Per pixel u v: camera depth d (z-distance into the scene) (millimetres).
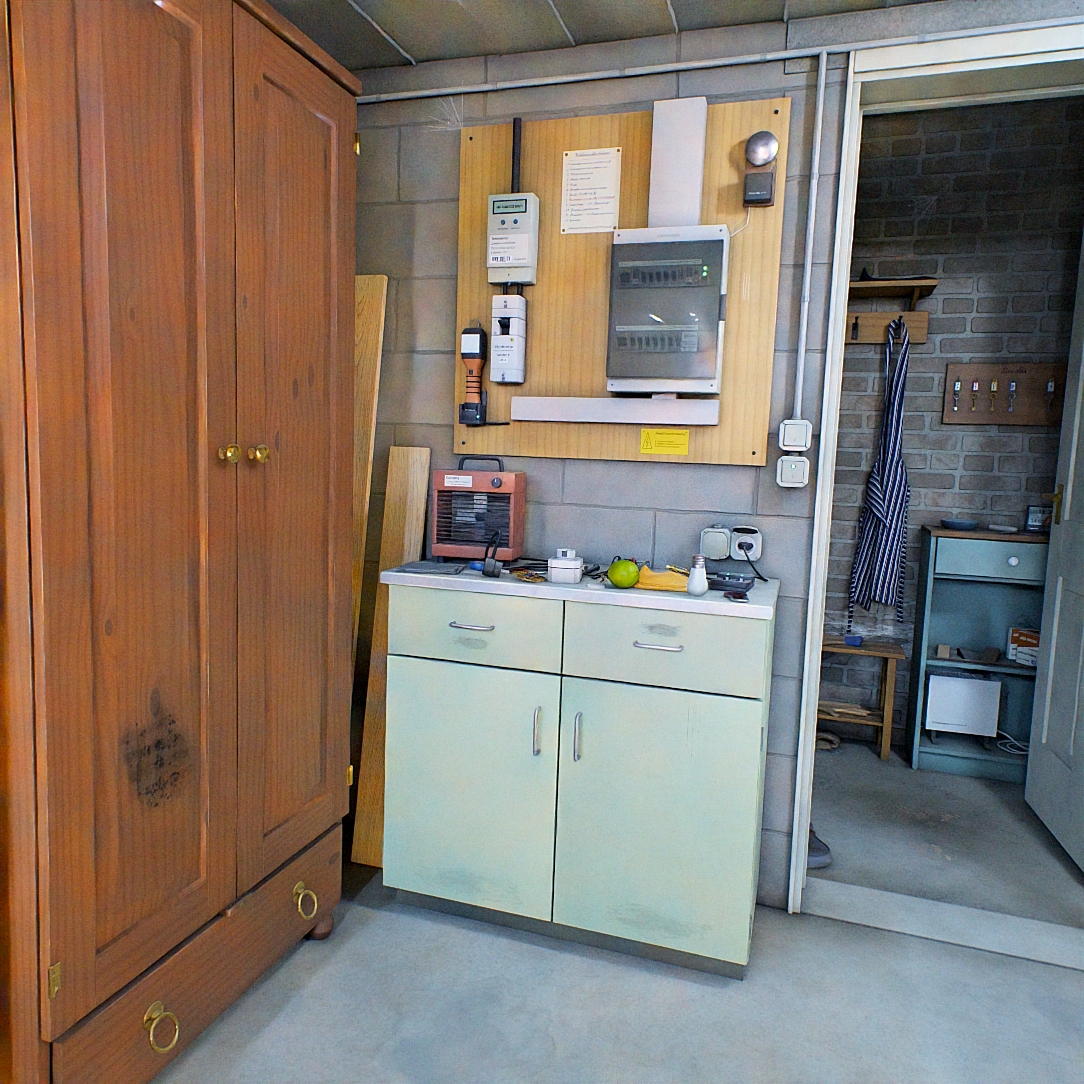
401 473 2309
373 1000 1720
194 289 1351
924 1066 1598
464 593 1885
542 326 2155
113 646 1234
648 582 1840
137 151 1217
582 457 2154
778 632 2057
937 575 3027
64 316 1116
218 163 1375
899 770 3095
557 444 2171
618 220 2071
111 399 1199
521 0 1878
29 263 1068
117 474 1218
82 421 1153
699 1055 1600
